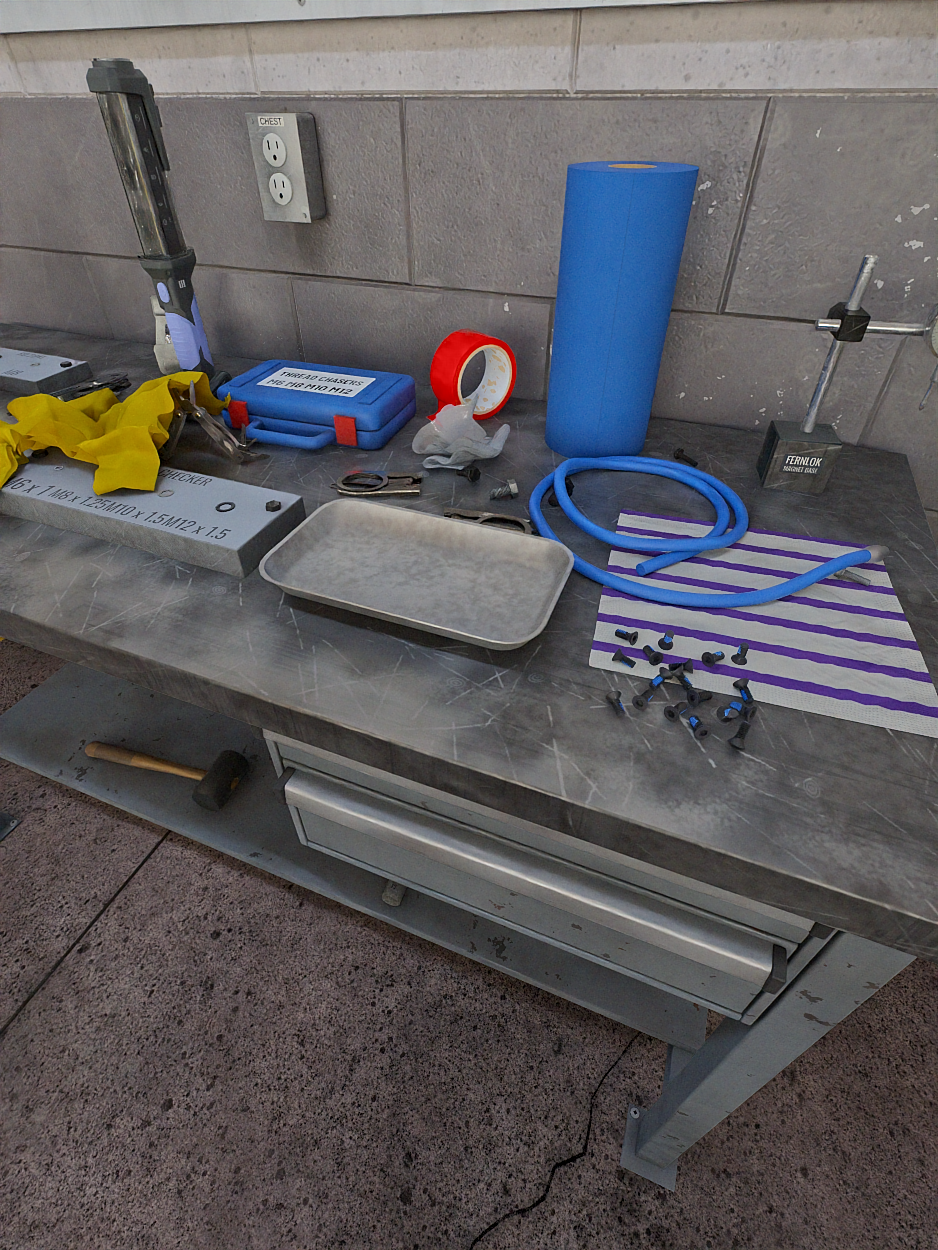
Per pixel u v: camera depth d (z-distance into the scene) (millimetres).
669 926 451
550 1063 1016
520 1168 917
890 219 617
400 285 845
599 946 547
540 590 503
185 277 729
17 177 964
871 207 616
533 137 685
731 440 746
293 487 660
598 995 903
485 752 394
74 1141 942
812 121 595
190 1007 1080
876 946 403
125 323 1061
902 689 434
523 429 773
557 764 387
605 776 380
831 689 434
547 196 714
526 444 740
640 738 402
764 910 383
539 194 716
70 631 485
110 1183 906
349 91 725
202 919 1195
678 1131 779
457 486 661
